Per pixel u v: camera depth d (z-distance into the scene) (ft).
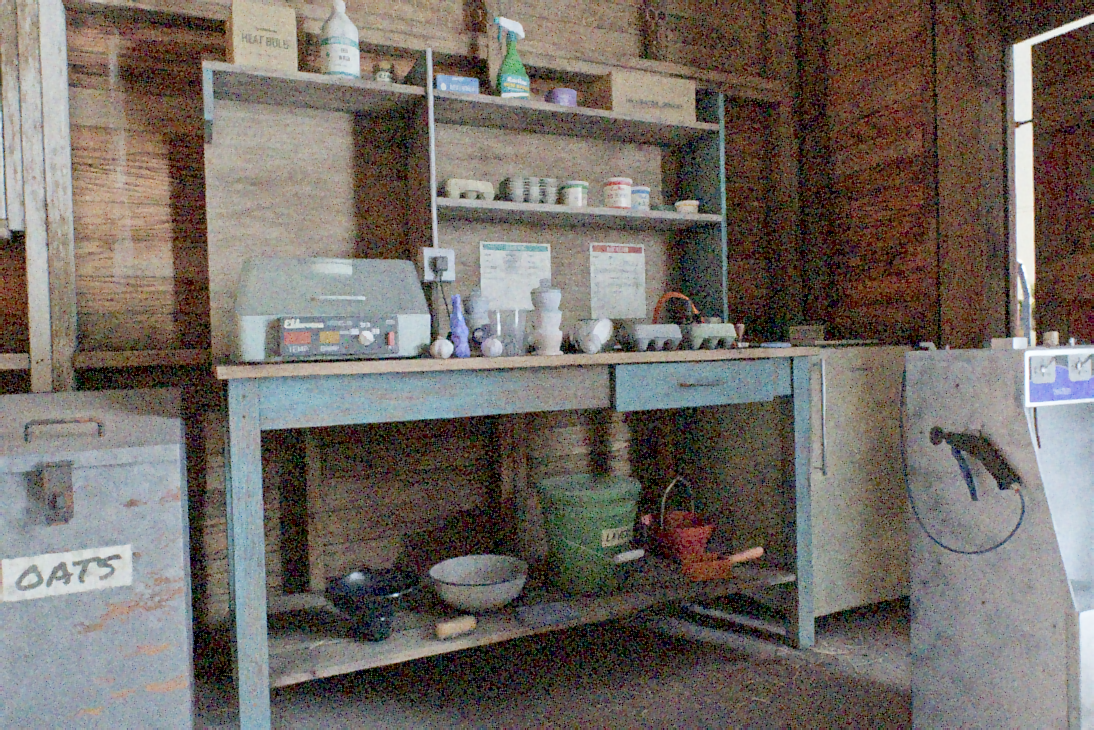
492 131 7.456
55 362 5.948
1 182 5.797
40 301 5.910
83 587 4.119
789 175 9.163
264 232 6.557
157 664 4.277
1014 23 7.188
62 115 5.965
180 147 6.591
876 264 8.601
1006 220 7.323
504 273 7.507
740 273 9.217
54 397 5.279
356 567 7.252
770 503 7.447
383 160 6.996
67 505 4.017
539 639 7.111
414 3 7.467
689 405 6.140
